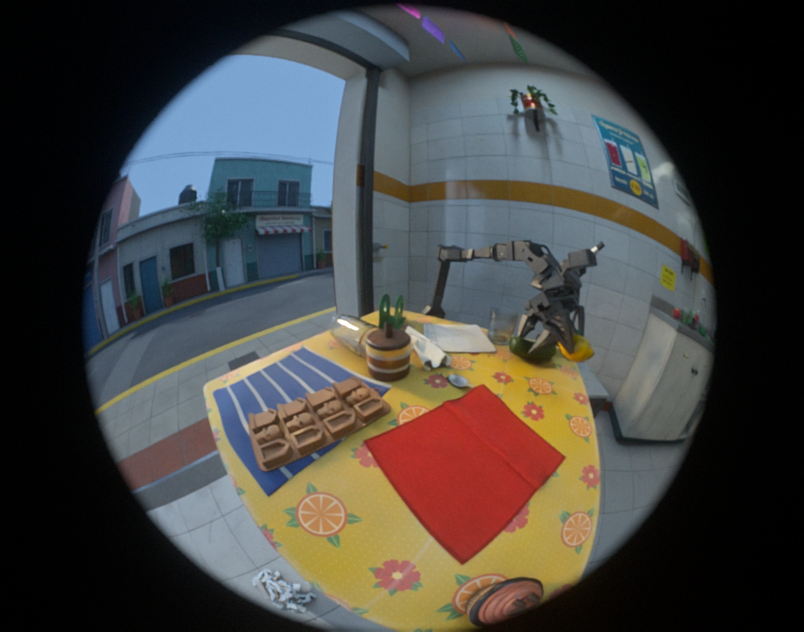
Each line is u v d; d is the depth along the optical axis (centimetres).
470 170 105.2
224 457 14.7
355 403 28.4
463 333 55.0
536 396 28.9
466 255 51.3
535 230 96.3
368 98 71.2
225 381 29.6
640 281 54.6
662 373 30.1
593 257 19.1
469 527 10.9
